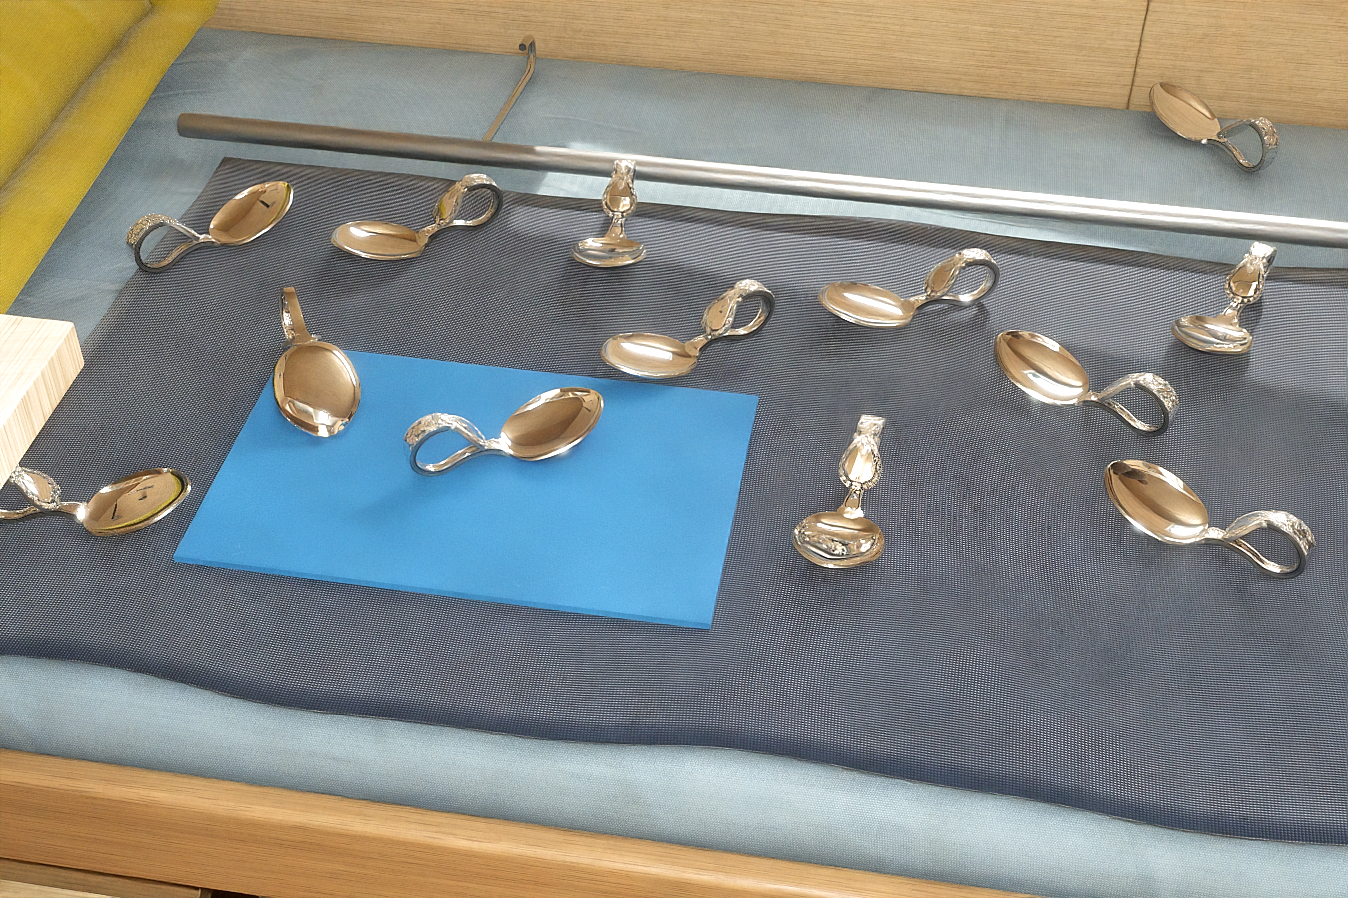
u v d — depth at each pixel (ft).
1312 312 3.474
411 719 2.676
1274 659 2.791
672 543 2.961
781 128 4.003
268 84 4.126
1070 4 4.039
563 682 2.743
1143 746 2.656
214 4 4.174
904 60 4.197
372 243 3.593
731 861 2.687
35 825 2.868
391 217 3.696
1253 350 3.379
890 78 4.233
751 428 3.183
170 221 3.502
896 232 3.673
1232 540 2.902
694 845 2.738
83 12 3.862
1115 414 3.206
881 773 2.606
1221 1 3.975
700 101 4.092
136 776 2.801
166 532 2.994
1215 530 2.973
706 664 2.775
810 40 4.204
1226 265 3.590
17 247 3.398
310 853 2.790
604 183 3.829
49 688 2.800
